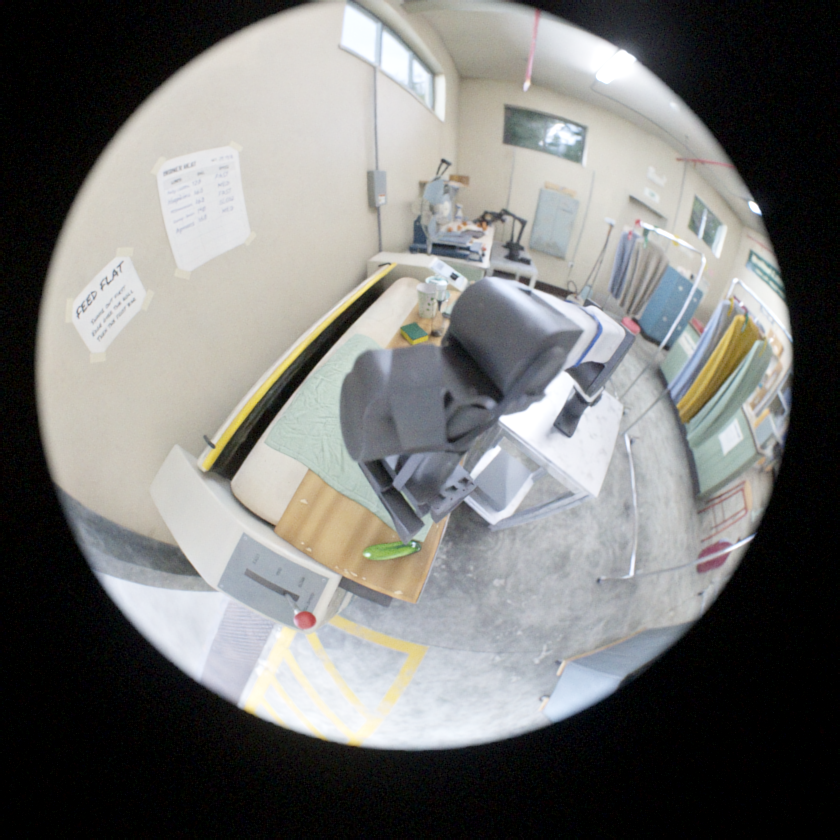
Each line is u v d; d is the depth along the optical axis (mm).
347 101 441
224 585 149
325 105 382
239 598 149
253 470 350
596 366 249
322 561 278
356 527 331
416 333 681
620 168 1259
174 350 331
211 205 293
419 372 111
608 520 901
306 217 621
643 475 1051
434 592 773
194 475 266
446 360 147
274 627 484
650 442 1240
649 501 883
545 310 120
